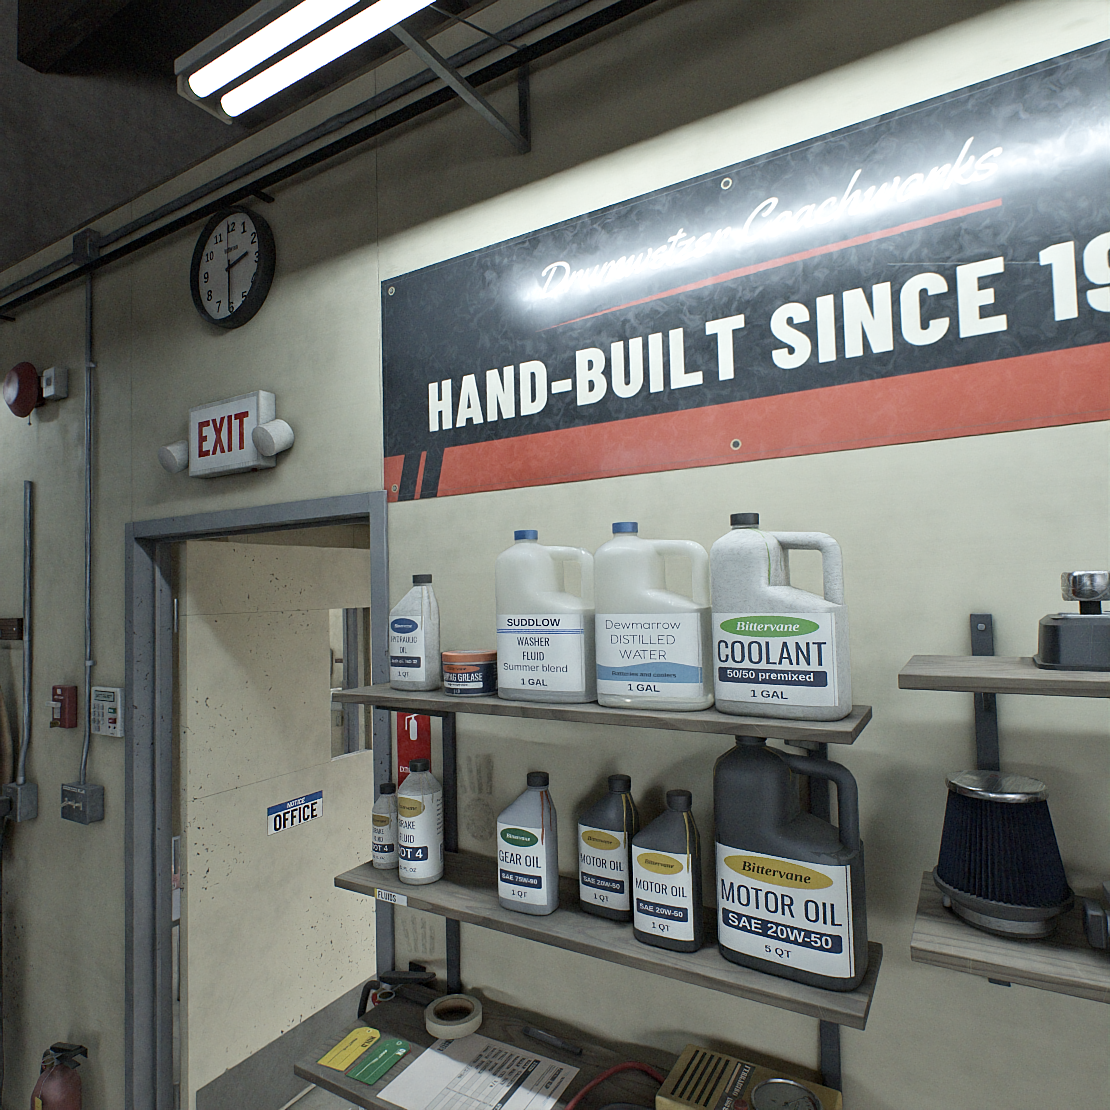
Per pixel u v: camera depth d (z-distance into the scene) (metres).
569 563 1.433
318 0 1.049
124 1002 2.215
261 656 2.544
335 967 2.768
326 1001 2.724
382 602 1.677
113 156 6.004
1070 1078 0.999
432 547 1.618
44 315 2.583
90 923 2.327
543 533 1.466
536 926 1.164
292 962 2.600
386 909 1.648
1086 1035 0.990
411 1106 1.176
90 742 2.353
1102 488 0.995
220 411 1.952
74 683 2.414
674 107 1.339
